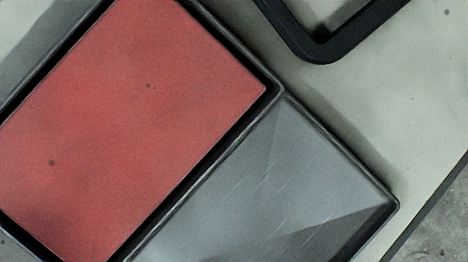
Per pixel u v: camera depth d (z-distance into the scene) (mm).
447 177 261
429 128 257
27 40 224
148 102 221
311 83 245
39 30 224
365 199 253
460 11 252
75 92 216
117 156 222
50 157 218
